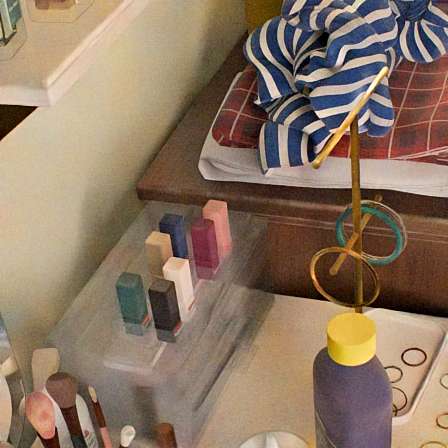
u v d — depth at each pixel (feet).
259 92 3.425
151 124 3.985
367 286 3.643
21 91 2.377
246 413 3.172
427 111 3.459
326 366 2.432
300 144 3.376
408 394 3.128
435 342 3.308
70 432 2.703
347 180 3.477
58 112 3.236
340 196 3.480
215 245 3.093
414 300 3.606
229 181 3.633
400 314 3.409
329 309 3.540
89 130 3.468
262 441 3.031
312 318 3.512
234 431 3.113
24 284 3.155
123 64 3.664
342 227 3.177
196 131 3.953
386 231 3.437
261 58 3.449
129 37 3.683
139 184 3.688
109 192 3.688
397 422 3.027
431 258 3.463
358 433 2.400
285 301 3.604
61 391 2.589
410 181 3.403
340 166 3.500
